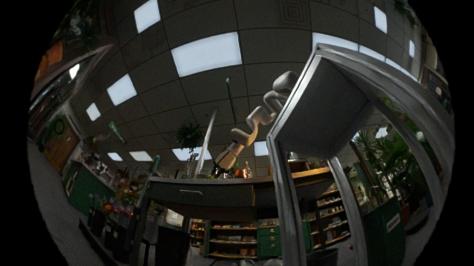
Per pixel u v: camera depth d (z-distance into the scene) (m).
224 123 2.735
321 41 1.424
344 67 0.174
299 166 0.982
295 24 1.307
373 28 0.791
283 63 1.818
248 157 3.559
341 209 2.240
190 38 1.505
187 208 0.652
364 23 0.830
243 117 2.623
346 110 0.356
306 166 0.909
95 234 0.308
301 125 0.415
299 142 0.458
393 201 0.262
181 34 1.432
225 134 2.958
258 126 2.784
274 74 1.971
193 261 1.387
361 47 1.240
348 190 0.342
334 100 0.335
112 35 0.878
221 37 1.533
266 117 0.863
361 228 0.218
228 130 2.873
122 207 0.808
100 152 3.625
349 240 1.323
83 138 2.552
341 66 0.182
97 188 1.152
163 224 2.611
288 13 1.188
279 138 0.408
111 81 1.737
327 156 0.484
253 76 2.014
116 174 4.521
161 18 1.135
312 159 3.682
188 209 0.670
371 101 0.275
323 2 0.877
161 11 1.041
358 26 0.951
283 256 0.182
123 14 0.765
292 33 1.431
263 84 2.113
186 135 2.516
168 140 3.125
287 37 1.493
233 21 1.354
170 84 2.058
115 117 2.488
